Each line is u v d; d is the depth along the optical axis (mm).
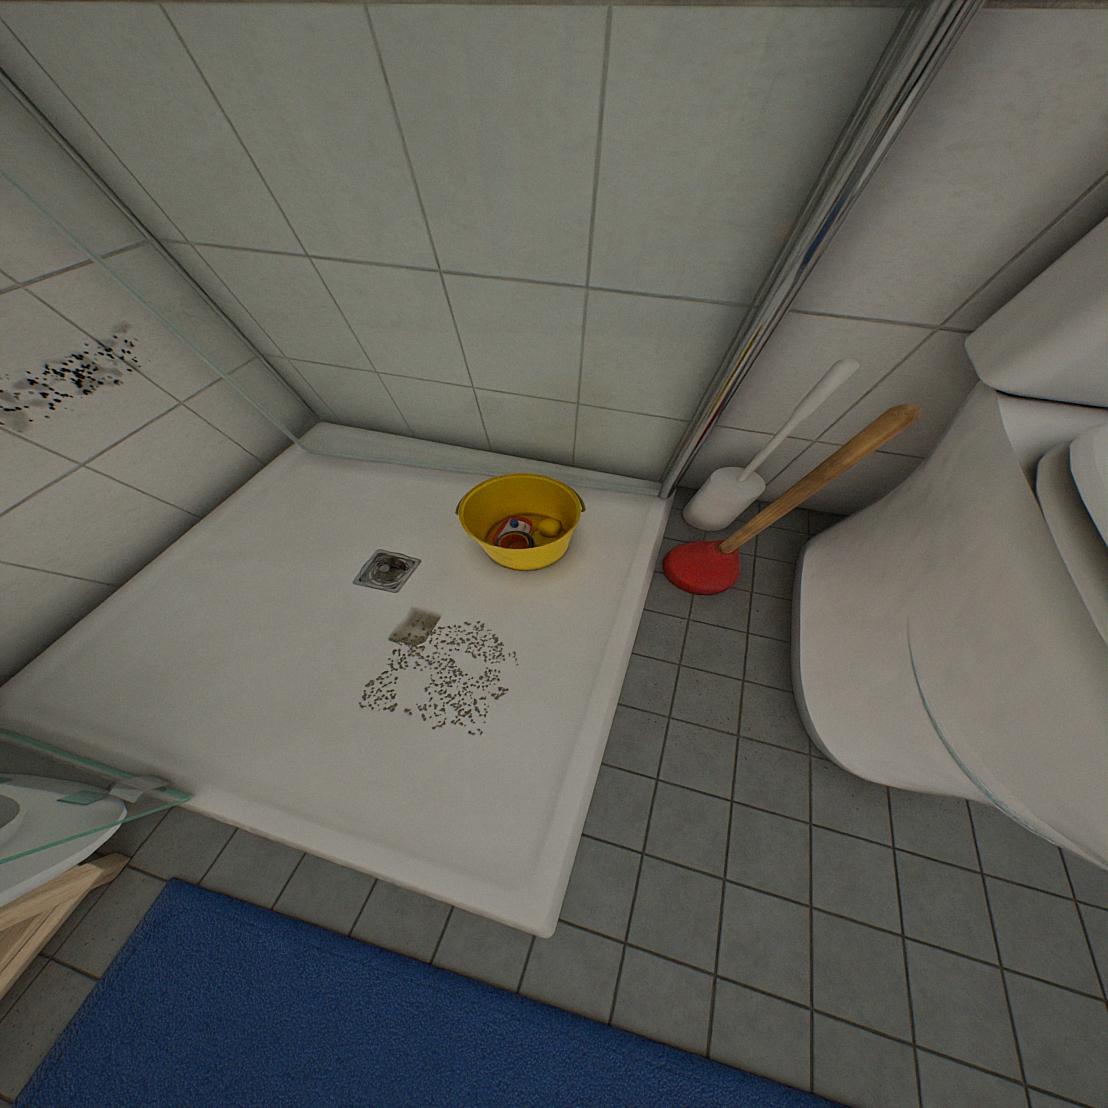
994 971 375
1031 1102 330
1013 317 307
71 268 449
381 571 617
